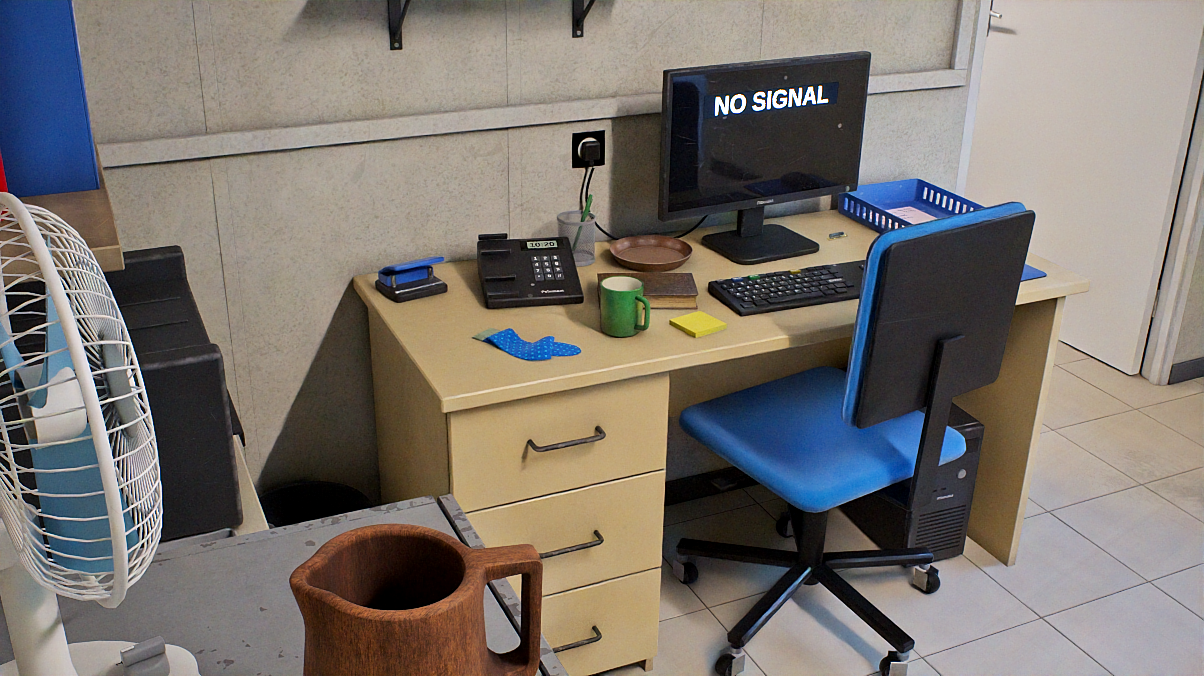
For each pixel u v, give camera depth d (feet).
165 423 4.666
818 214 9.386
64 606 3.231
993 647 8.349
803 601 8.818
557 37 8.020
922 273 6.652
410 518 3.666
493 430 6.738
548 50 8.029
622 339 7.149
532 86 8.081
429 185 8.046
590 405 6.950
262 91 7.350
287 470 8.418
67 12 3.407
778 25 8.692
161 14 6.936
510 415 6.747
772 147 8.365
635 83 8.393
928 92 9.497
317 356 8.182
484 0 7.714
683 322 7.313
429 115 7.798
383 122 7.685
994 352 7.407
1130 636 8.468
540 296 7.575
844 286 7.841
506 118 8.028
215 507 4.894
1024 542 9.559
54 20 3.402
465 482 6.793
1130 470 10.627
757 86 8.110
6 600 2.509
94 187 3.624
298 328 8.046
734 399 8.447
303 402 8.269
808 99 8.357
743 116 8.147
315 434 8.402
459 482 6.776
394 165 7.889
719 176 8.238
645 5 8.196
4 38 3.370
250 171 7.508
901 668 7.922
